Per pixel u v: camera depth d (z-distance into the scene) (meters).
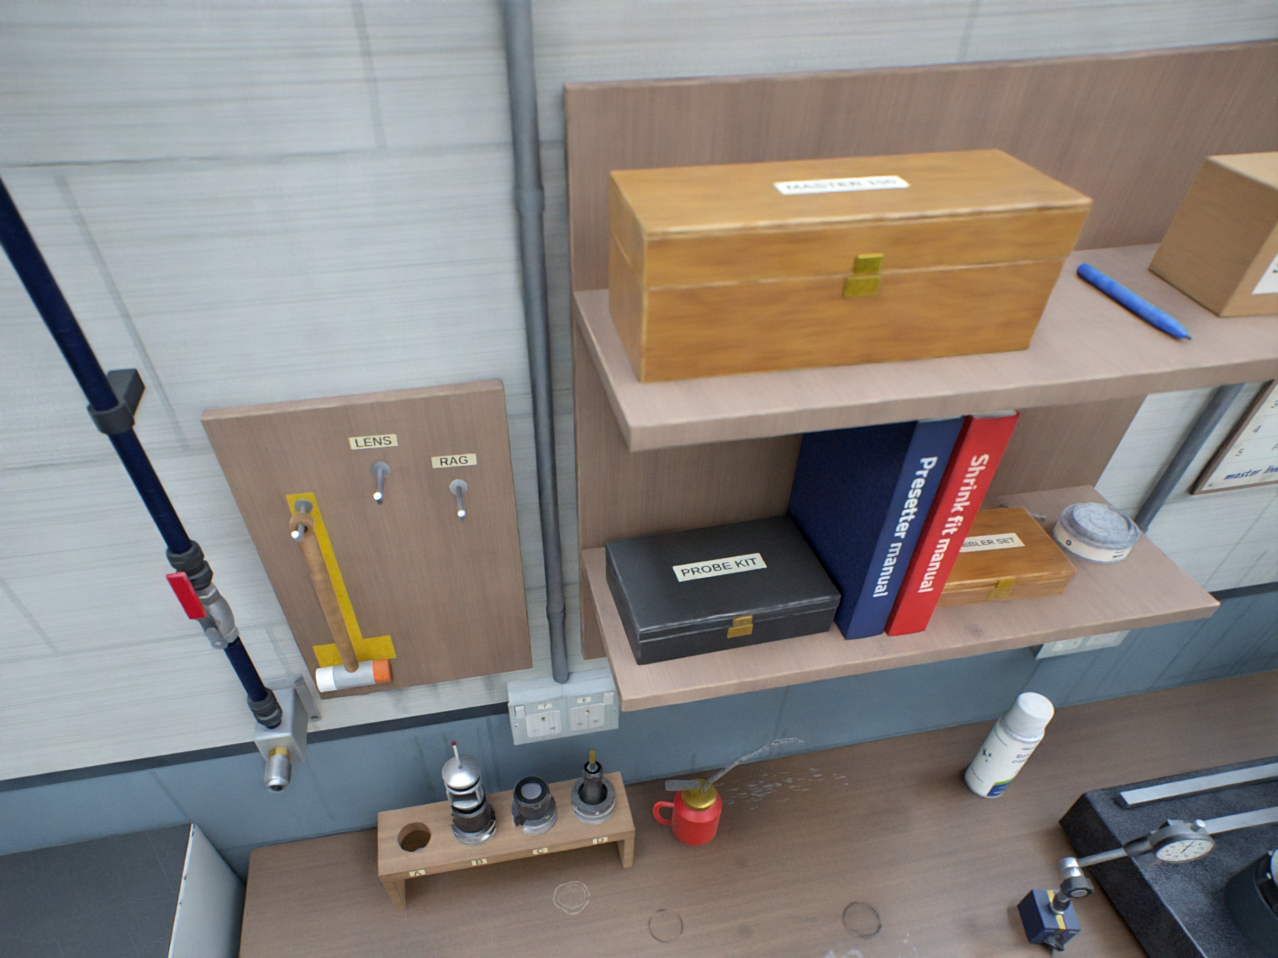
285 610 0.822
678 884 1.134
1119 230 0.697
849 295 0.508
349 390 0.684
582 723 1.046
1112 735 1.321
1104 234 0.696
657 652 0.720
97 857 1.049
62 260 0.566
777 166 0.542
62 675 0.854
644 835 1.189
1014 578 0.764
